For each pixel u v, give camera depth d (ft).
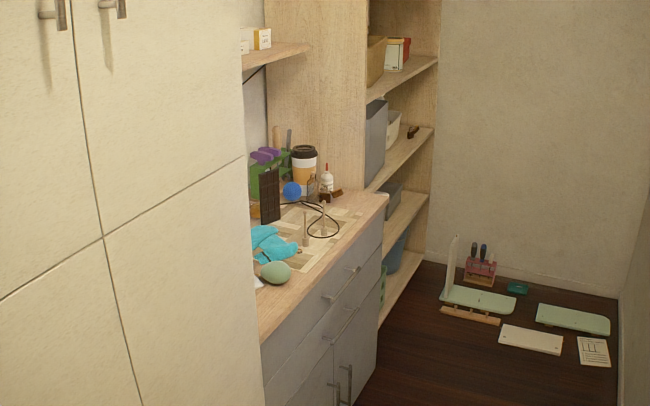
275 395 4.428
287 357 4.520
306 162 6.021
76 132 2.088
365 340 6.504
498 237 9.641
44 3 1.809
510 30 8.259
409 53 8.865
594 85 7.986
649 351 5.773
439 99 9.200
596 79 7.938
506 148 8.999
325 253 5.032
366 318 6.373
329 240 5.242
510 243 9.580
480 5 8.315
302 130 6.484
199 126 2.838
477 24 8.452
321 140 6.424
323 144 6.432
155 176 2.589
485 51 8.560
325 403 5.607
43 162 1.959
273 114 6.575
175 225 2.795
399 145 8.349
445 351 7.960
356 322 6.054
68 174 2.087
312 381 5.146
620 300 8.697
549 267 9.409
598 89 7.979
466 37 8.609
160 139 2.576
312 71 6.145
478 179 9.417
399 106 9.287
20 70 1.780
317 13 5.857
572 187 8.727
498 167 9.181
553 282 9.432
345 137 6.275
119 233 2.421
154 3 2.348
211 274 3.176
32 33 1.792
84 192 2.184
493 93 8.759
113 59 2.197
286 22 6.053
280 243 5.128
